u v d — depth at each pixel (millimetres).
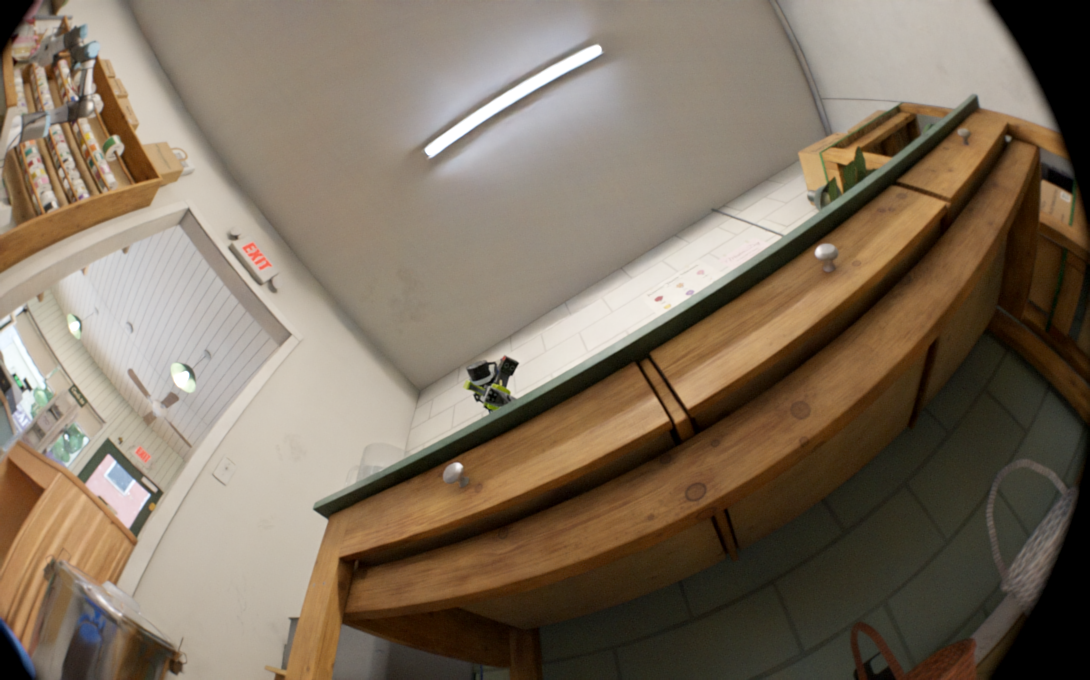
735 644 518
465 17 1466
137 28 876
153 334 2294
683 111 1775
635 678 584
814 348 340
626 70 1656
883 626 290
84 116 381
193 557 714
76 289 1903
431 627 603
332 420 1736
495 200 2049
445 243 2164
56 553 269
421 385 2685
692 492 317
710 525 521
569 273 2304
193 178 1418
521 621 711
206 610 631
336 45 1466
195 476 886
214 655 537
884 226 301
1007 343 311
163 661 276
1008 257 259
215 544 821
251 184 1832
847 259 324
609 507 365
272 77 1496
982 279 295
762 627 509
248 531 975
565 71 1619
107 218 801
